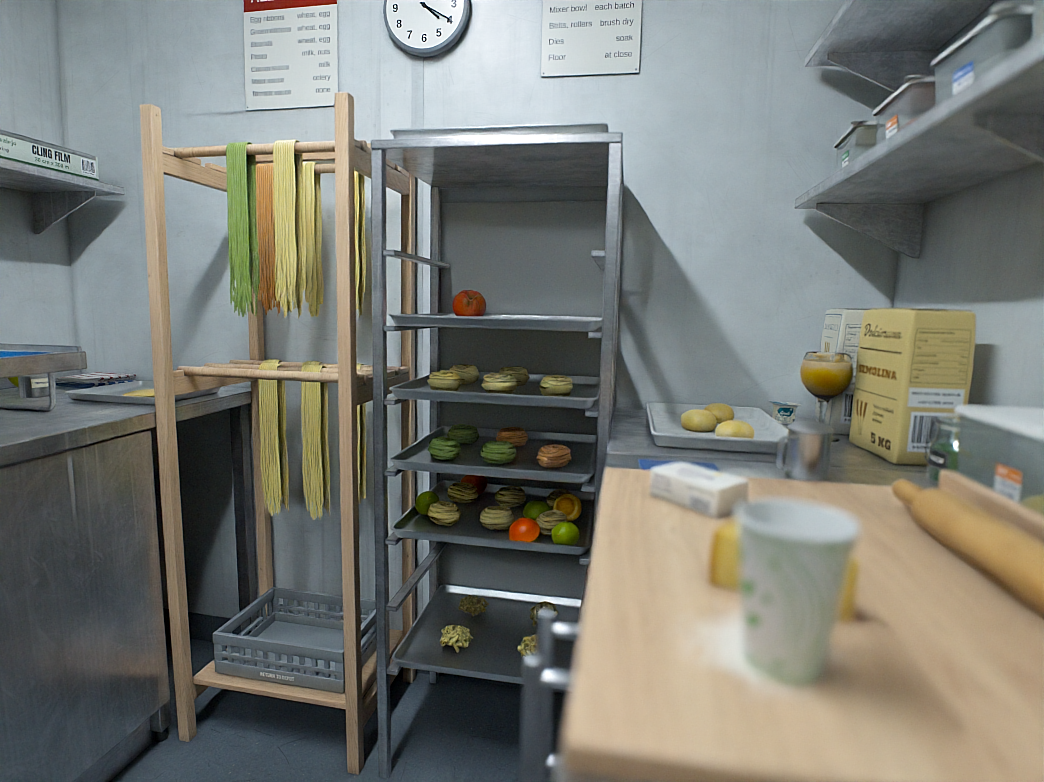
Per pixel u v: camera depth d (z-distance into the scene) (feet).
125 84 5.941
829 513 1.389
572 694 1.261
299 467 6.128
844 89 4.759
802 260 4.987
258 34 5.588
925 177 3.583
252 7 5.565
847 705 1.231
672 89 5.002
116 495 4.397
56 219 5.831
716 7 4.856
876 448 3.746
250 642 5.081
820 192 4.163
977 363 3.665
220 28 5.676
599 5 4.999
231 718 5.395
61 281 6.238
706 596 1.705
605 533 2.174
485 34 5.227
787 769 1.053
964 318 3.387
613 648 1.432
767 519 1.456
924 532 2.237
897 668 1.363
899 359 3.510
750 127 4.928
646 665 1.365
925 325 3.413
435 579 5.850
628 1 4.953
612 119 5.123
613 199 3.852
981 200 3.687
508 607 5.631
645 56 5.007
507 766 4.922
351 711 4.719
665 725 1.165
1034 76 2.025
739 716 1.194
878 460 3.645
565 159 4.274
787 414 4.720
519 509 5.202
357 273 5.171
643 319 5.294
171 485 4.771
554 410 5.497
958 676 1.332
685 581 1.798
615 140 3.794
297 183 4.582
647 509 2.446
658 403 5.098
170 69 5.828
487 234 5.402
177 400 5.190
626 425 4.588
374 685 5.191
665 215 5.145
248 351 6.065
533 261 5.356
